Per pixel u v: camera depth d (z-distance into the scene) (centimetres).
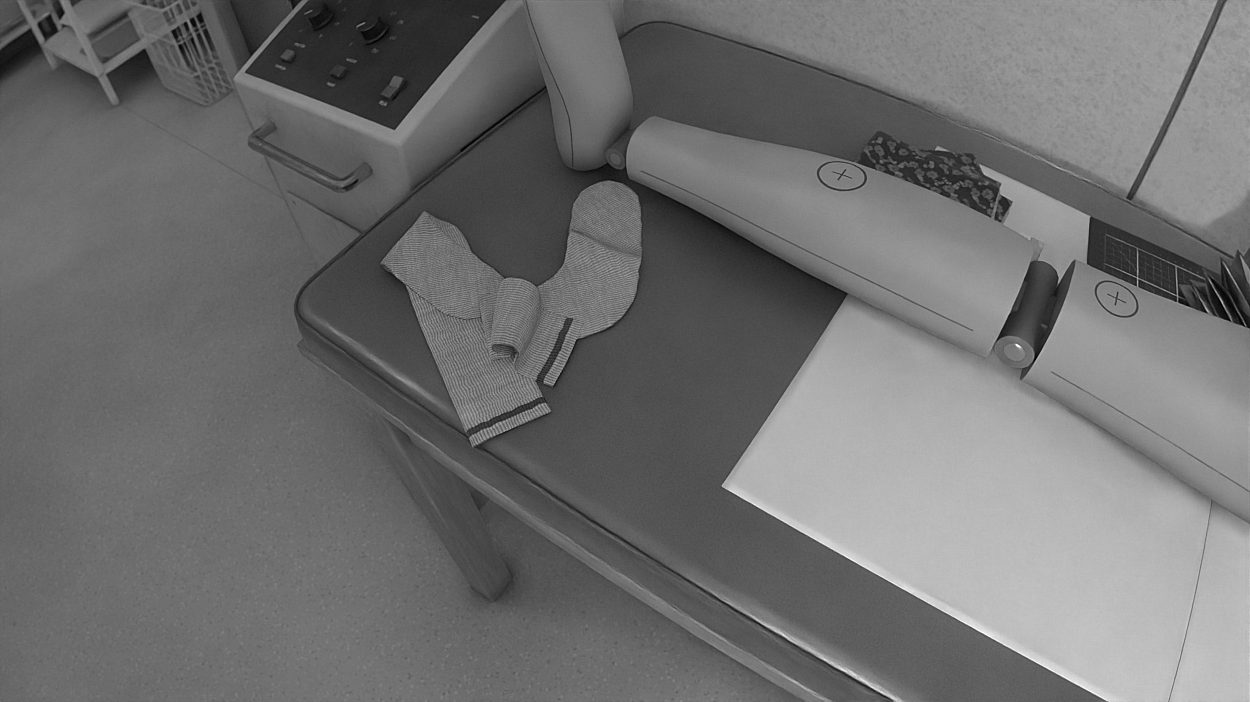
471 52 75.6
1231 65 56.5
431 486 85.5
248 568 122.8
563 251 67.2
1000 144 75.2
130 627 115.1
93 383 152.1
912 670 42.7
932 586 46.1
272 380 149.2
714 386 57.2
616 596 117.9
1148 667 40.2
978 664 42.4
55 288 175.0
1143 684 39.6
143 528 128.1
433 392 58.4
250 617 116.9
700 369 58.3
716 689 107.4
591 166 72.0
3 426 145.6
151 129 222.1
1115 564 45.2
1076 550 46.3
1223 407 40.7
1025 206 68.6
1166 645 40.9
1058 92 73.7
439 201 72.8
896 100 80.7
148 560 123.7
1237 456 40.4
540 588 119.4
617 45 64.8
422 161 77.1
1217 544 44.8
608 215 69.3
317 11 83.9
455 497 91.7
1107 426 49.1
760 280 63.7
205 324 160.8
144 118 228.1
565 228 69.0
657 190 67.9
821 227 56.4
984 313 51.0
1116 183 76.0
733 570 48.1
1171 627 41.6
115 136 223.3
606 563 55.2
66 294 172.9
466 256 66.6
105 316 165.8
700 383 57.5
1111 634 42.1
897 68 86.3
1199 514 46.5
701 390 57.1
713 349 59.4
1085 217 67.4
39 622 114.9
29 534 127.1
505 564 122.3
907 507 49.8
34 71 281.5
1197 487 45.2
